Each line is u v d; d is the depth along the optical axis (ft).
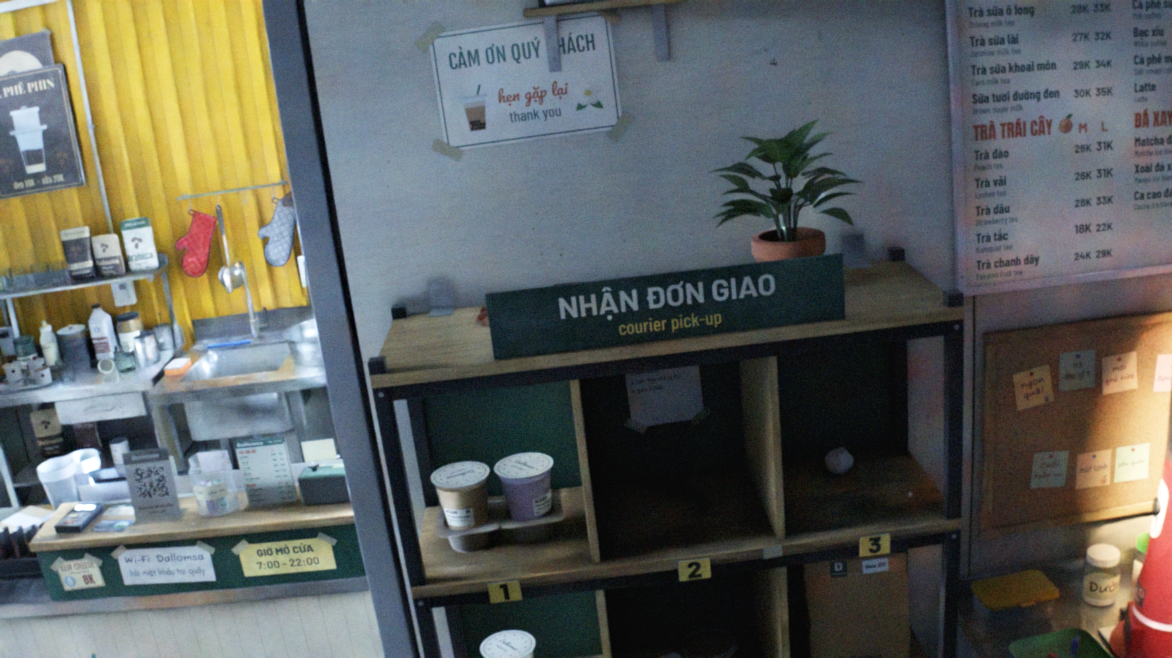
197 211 13.938
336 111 5.995
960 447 5.574
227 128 13.881
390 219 6.194
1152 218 6.315
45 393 13.201
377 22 5.856
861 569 6.243
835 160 6.184
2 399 13.200
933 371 6.602
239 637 7.676
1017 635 6.587
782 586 5.826
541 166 6.136
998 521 6.900
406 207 6.177
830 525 5.820
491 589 5.693
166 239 14.220
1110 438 6.755
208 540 7.392
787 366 6.456
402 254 6.259
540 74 5.969
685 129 6.101
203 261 14.103
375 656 7.757
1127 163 6.205
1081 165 6.201
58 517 7.694
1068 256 6.371
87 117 13.619
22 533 7.965
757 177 6.199
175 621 7.622
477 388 5.380
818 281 5.275
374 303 6.340
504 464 6.034
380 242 6.232
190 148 13.937
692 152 6.143
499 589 5.695
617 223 6.252
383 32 5.874
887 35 5.974
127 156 13.923
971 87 6.041
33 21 13.245
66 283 13.816
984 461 6.751
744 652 6.849
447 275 6.306
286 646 7.710
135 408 13.289
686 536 5.901
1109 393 6.641
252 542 7.407
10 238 14.184
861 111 6.102
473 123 6.041
